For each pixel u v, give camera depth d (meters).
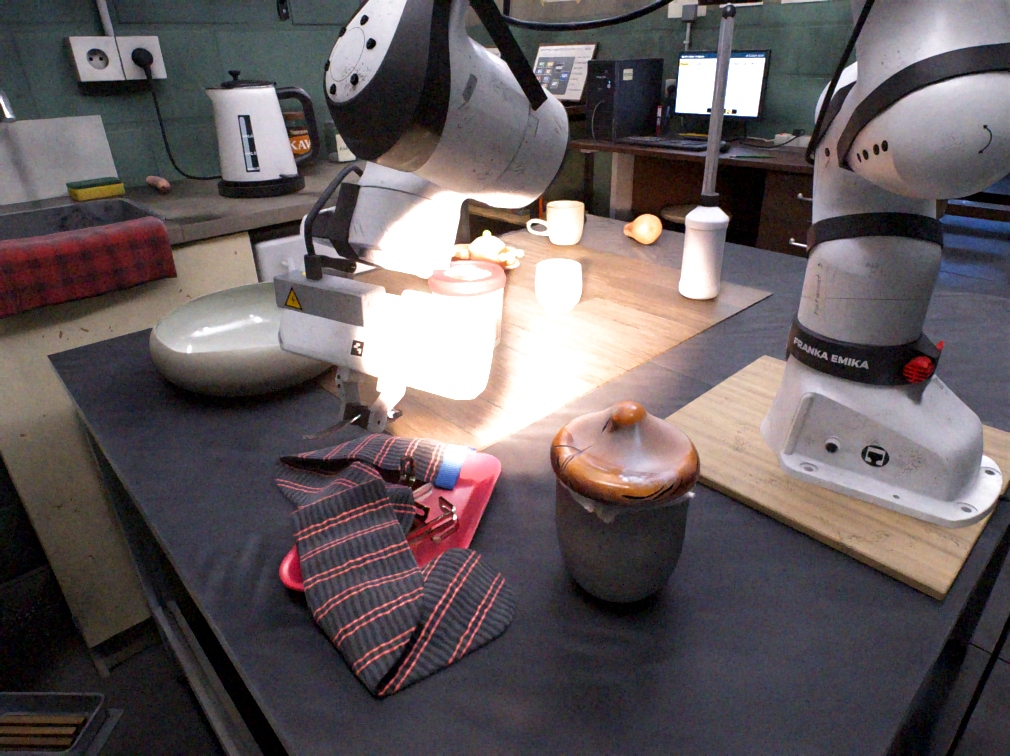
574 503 0.467
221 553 0.577
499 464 0.651
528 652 0.474
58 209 1.276
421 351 0.492
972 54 0.435
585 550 0.476
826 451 0.623
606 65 2.909
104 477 1.046
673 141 2.804
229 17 1.508
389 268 0.559
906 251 0.559
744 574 0.538
